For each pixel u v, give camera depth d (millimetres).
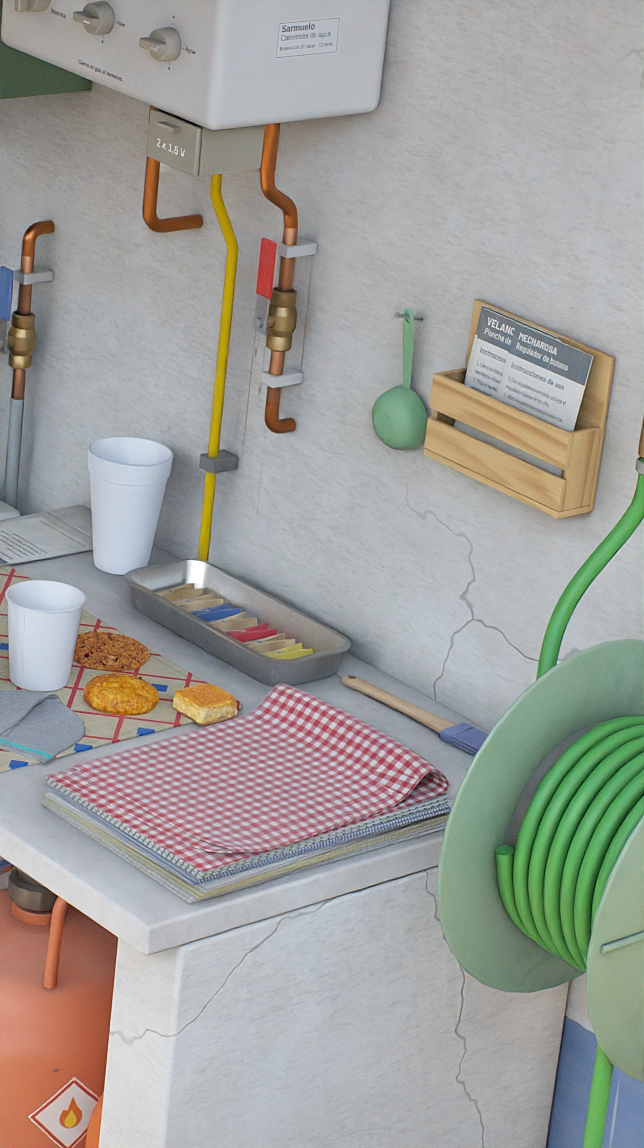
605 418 3193
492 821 2934
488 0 3223
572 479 3192
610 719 2992
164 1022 3009
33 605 3391
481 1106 3338
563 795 2903
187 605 3580
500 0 3211
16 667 3355
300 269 3498
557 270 3213
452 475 3374
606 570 3231
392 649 3490
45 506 3916
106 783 3103
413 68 3317
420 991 3213
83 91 3727
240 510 3642
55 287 3829
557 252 3209
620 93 3113
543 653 3020
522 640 3337
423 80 3310
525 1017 3335
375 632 3506
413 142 3335
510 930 3003
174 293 3665
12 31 3436
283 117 3278
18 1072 3611
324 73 3292
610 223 3150
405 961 3182
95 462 3623
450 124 3291
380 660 3507
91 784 3101
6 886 3924
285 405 3554
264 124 3271
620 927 2798
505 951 3009
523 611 3329
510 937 3007
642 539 3187
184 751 3184
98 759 3149
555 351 3209
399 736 3356
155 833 3026
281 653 3483
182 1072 3030
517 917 2972
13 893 3678
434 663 3443
